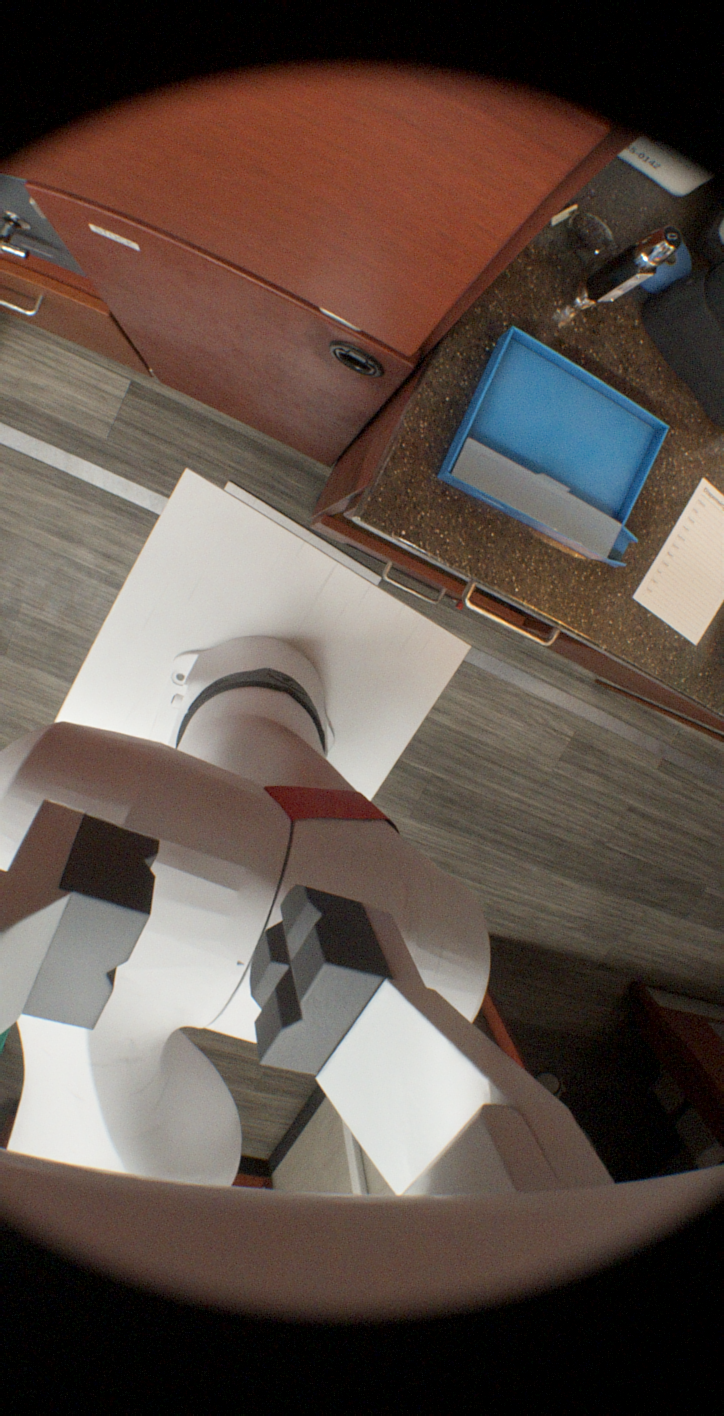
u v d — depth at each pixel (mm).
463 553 533
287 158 283
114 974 58
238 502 519
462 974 234
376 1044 62
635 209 463
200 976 198
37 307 813
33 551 1303
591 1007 1969
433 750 1590
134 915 54
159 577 527
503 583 546
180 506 513
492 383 480
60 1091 194
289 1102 1896
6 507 1267
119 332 864
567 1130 51
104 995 56
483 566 539
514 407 488
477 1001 237
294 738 343
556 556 546
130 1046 197
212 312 599
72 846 57
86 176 377
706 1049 1672
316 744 368
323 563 544
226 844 211
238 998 204
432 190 265
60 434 1242
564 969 1892
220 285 513
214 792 225
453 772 1618
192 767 233
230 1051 1793
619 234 468
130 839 64
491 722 1591
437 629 578
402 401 558
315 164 280
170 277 542
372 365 551
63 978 54
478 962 241
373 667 580
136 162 337
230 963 200
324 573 547
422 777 1608
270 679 437
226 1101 257
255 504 1336
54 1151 197
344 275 398
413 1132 57
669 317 459
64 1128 195
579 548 529
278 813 236
